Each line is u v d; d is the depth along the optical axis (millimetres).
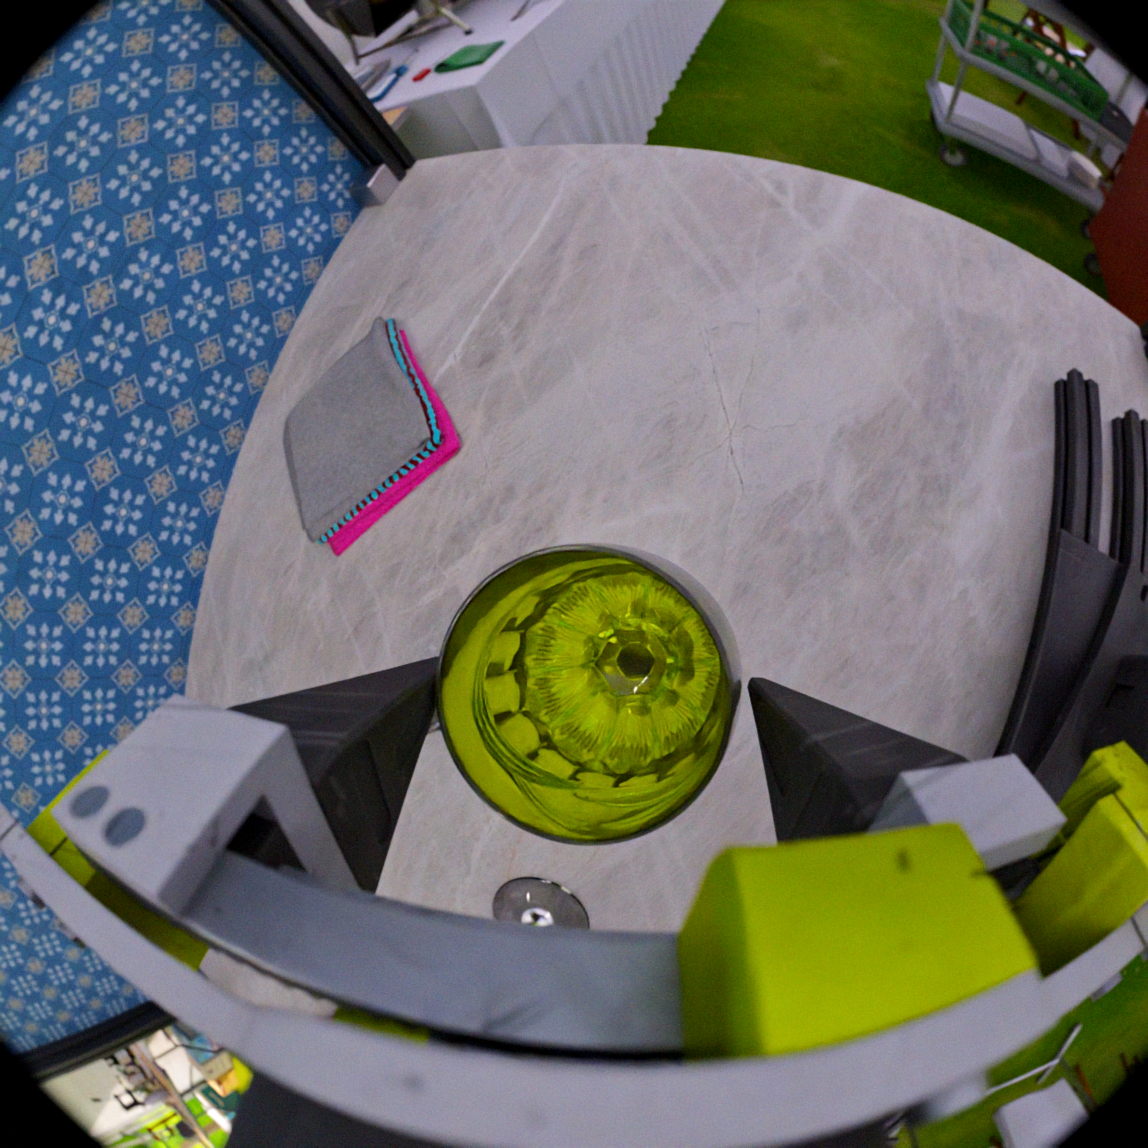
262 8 119
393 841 313
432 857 303
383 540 337
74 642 258
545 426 311
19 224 88
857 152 1055
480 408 326
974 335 235
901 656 238
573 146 338
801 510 263
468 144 700
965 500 234
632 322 303
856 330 261
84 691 272
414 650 321
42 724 221
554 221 330
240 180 256
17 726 192
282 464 379
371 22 514
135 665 332
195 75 139
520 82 610
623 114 1040
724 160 297
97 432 242
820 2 1126
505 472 315
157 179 182
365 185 362
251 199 279
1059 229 806
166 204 205
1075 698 165
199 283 280
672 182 307
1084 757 153
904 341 251
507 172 354
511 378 322
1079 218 761
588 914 270
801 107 1121
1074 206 758
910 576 241
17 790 181
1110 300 629
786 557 263
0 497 164
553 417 310
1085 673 165
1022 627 215
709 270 292
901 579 243
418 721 93
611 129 1031
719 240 292
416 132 664
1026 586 216
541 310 322
